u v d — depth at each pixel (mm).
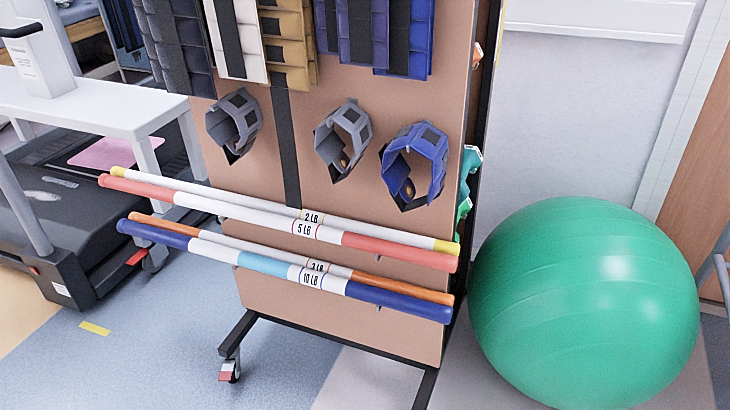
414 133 826
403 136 820
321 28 808
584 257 1055
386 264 1112
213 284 1756
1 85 1902
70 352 1531
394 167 877
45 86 1743
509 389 1382
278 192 1115
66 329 1606
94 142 2274
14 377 1462
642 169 1353
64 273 1528
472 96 1156
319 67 890
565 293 1042
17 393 1417
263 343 1537
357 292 1080
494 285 1163
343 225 1046
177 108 1723
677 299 1039
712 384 1375
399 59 764
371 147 946
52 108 1709
